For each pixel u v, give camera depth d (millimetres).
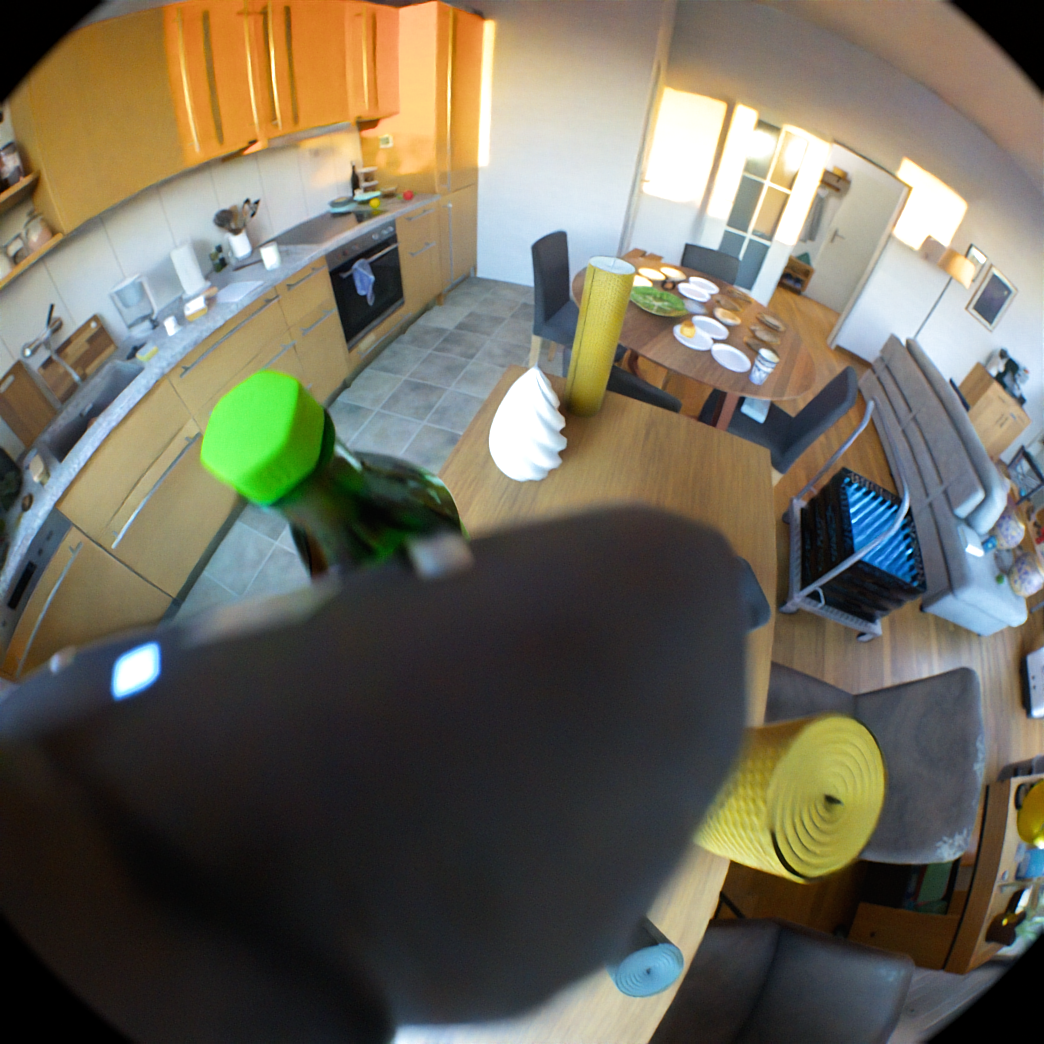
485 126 1921
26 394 604
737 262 1811
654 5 883
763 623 337
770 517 494
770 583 436
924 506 1698
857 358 3067
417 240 2041
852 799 77
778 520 1824
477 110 1785
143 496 985
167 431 1023
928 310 2226
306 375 1682
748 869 925
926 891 476
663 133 2219
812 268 3531
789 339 1461
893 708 555
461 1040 132
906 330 2528
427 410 2055
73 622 716
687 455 543
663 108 2019
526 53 1383
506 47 1360
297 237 1488
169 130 531
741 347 1331
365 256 1694
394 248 1880
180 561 1227
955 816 259
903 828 345
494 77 1576
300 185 1519
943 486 1541
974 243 1412
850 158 2311
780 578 1635
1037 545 1424
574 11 1047
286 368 1532
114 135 353
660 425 573
